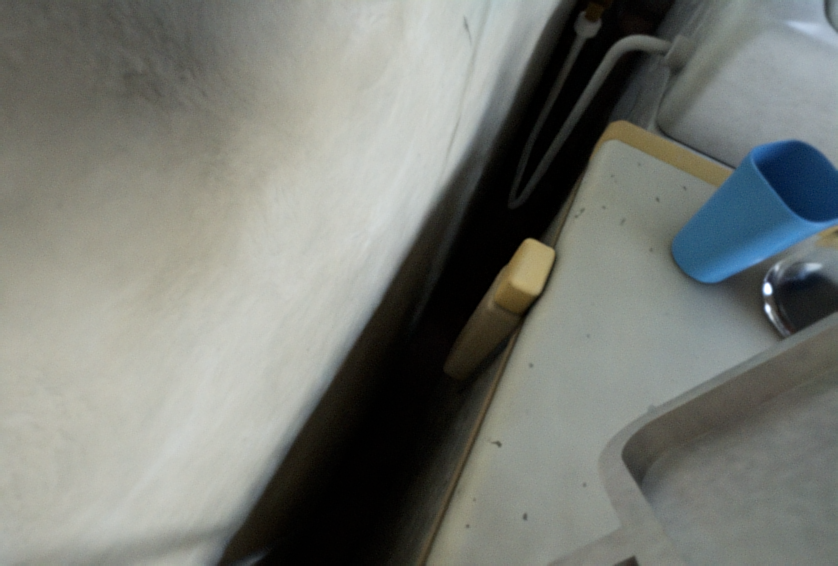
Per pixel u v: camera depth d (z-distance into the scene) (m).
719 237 0.311
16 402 0.077
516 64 0.494
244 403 0.188
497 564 0.243
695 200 0.396
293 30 0.098
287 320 0.188
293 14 0.095
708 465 0.052
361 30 0.126
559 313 0.320
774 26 0.404
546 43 0.731
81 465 0.103
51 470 0.094
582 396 0.295
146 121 0.073
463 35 0.230
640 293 0.340
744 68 0.426
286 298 0.174
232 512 0.263
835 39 0.405
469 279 1.365
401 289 0.504
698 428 0.059
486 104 0.426
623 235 0.363
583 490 0.268
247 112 0.097
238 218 0.114
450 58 0.228
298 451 0.380
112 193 0.074
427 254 0.583
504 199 1.529
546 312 0.321
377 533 0.696
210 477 0.194
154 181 0.081
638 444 0.059
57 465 0.095
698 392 0.060
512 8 0.318
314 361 0.272
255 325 0.158
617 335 0.320
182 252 0.099
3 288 0.064
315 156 0.138
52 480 0.095
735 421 0.057
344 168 0.165
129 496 0.132
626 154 0.408
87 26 0.058
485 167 0.788
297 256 0.164
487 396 0.352
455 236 0.930
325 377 0.331
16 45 0.052
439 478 0.397
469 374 0.517
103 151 0.069
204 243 0.105
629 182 0.392
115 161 0.072
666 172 0.406
